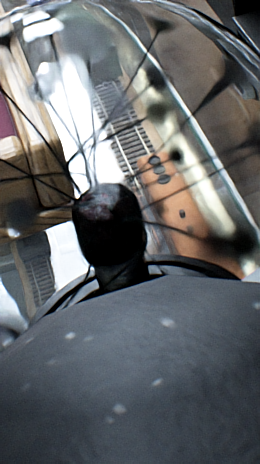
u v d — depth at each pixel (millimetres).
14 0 1186
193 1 2478
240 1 305
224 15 321
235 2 305
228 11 314
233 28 314
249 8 307
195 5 2458
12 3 1187
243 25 299
